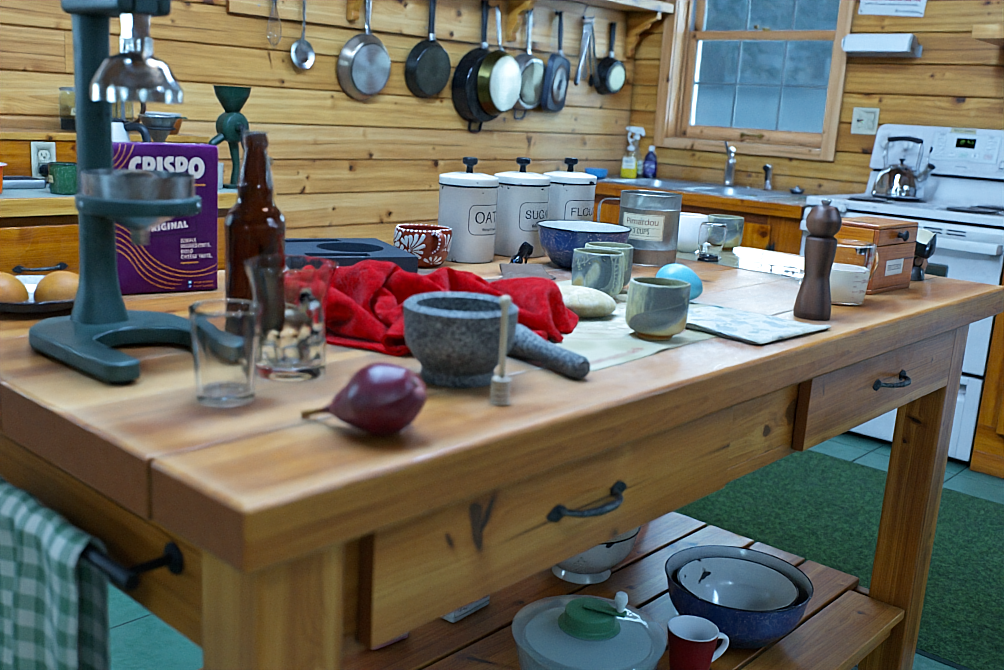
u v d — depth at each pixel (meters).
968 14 4.158
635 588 2.147
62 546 0.926
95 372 1.016
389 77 4.075
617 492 1.142
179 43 3.380
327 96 3.867
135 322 1.177
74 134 2.958
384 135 4.114
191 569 0.905
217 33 3.476
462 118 4.418
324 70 3.834
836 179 4.622
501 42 4.481
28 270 2.571
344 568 0.893
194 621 0.914
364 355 1.190
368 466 0.829
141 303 1.397
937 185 4.222
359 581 0.910
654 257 2.013
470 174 1.902
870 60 4.450
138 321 1.183
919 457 2.063
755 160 4.880
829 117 4.586
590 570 2.123
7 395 0.994
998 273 3.553
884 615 2.093
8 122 3.026
